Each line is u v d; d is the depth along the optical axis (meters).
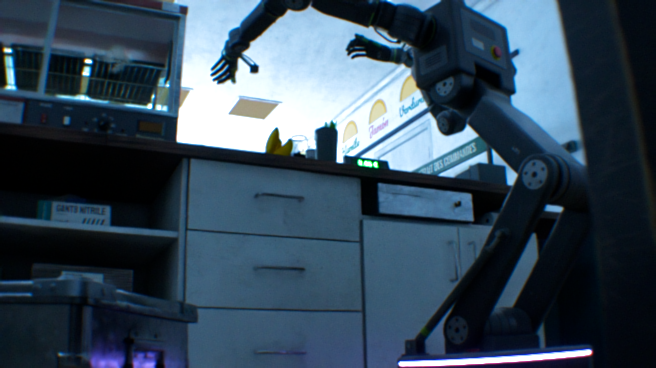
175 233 1.798
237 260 1.824
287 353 1.772
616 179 0.273
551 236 1.579
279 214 1.922
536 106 3.596
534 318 1.578
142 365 0.921
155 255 2.099
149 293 2.238
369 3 1.643
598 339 2.899
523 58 3.736
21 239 1.820
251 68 1.907
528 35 3.705
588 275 3.019
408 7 1.640
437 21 1.694
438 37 1.684
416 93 4.896
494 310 1.525
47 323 0.771
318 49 4.819
